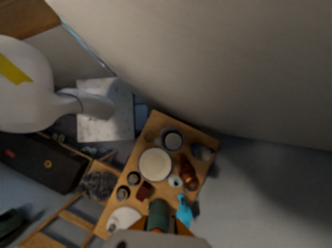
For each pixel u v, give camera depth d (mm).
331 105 99
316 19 55
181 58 131
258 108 159
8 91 200
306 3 52
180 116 608
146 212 500
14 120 204
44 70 254
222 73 123
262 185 276
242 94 144
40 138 967
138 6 92
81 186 913
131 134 568
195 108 313
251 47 82
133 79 317
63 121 1467
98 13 122
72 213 797
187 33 95
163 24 97
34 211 761
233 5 64
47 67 264
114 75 1481
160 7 84
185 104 320
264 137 279
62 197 933
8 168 959
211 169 512
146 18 100
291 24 61
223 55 100
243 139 406
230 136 488
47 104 249
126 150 1431
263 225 238
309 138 176
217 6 68
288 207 214
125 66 244
